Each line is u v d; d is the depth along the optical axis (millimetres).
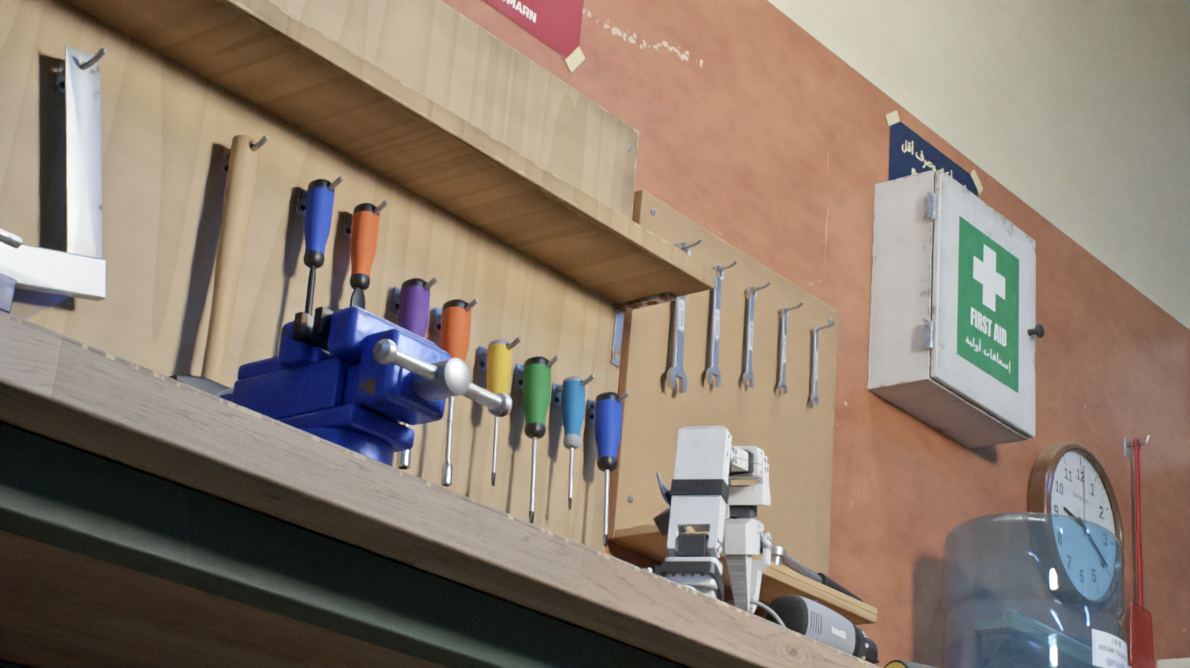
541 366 2444
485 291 2453
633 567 1497
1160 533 3940
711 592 2020
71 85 1982
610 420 2531
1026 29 3870
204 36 2073
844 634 2504
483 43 2534
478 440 2396
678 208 2859
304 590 1313
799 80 3182
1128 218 4092
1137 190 4152
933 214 3203
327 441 1276
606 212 2425
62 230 1979
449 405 2310
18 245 1105
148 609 1587
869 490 3130
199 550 1251
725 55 3026
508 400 1409
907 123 3436
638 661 1570
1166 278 4188
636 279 2570
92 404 1140
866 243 3258
